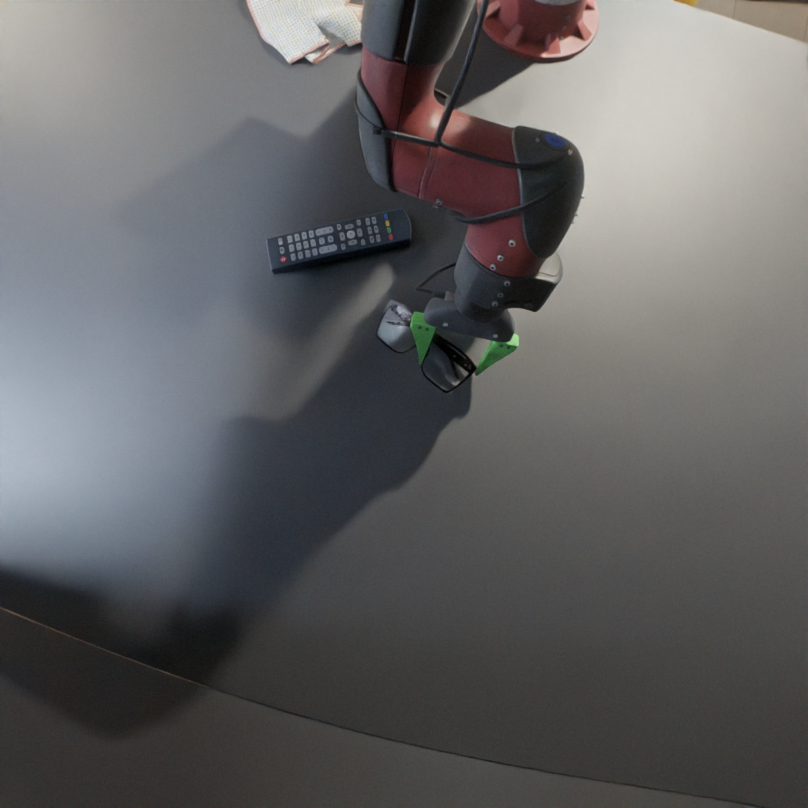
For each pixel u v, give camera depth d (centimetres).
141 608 69.0
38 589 69.1
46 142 73.4
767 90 74.1
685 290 71.8
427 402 70.8
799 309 71.8
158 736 53.5
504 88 73.8
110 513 69.8
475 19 74.6
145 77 74.0
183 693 64.6
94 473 70.1
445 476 70.2
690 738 67.8
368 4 31.6
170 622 68.9
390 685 68.4
